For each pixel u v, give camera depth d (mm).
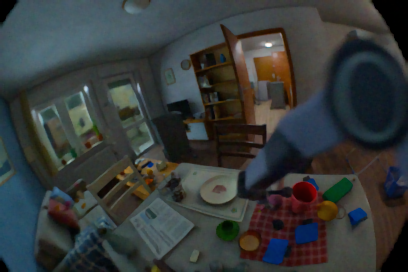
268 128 2575
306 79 1478
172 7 1063
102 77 2028
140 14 1007
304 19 885
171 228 451
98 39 1107
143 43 1970
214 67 2186
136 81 2794
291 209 353
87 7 437
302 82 1547
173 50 2495
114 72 2230
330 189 308
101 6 542
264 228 347
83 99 1824
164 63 2801
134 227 485
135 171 952
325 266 104
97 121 2143
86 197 1269
